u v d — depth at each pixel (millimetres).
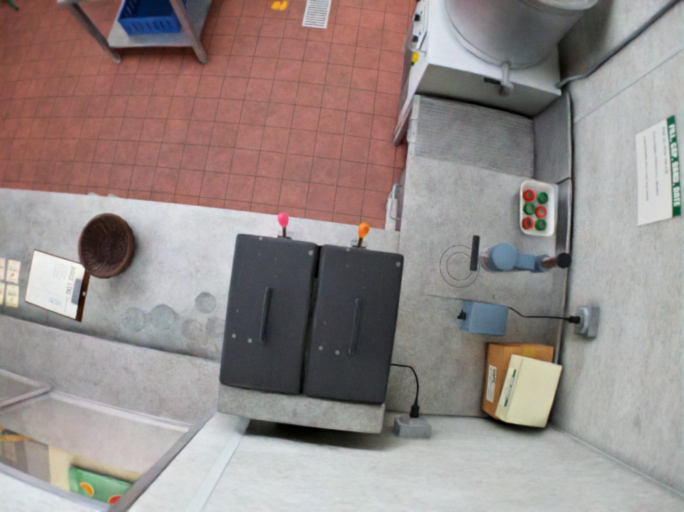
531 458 1185
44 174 2542
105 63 2599
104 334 1653
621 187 1326
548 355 1547
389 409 1683
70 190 2545
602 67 1432
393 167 2630
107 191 2555
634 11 1163
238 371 1098
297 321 1111
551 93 1724
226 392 1127
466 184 1741
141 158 2575
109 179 2560
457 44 1708
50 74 2579
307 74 2642
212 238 1691
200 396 1491
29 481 597
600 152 1472
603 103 1439
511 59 1620
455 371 1700
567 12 1229
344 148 2625
